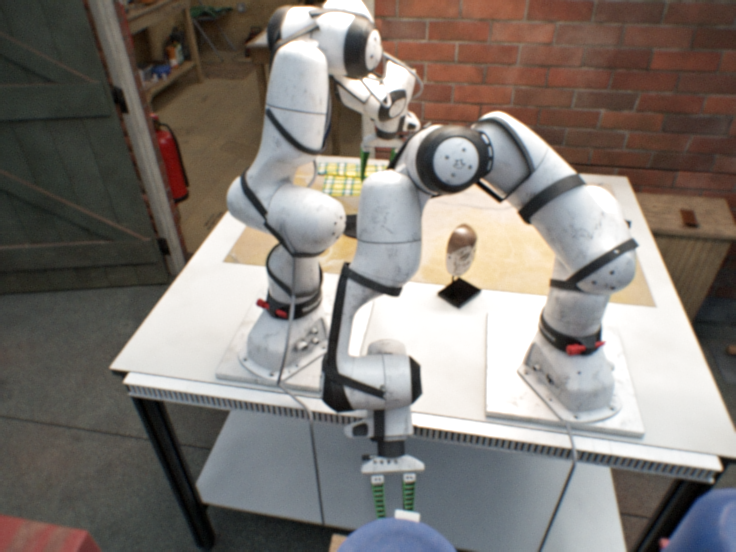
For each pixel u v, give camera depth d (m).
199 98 5.148
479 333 1.261
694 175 2.076
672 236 2.044
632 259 0.843
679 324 1.275
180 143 4.315
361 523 1.567
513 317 1.276
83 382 2.322
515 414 1.053
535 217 0.893
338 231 0.984
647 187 2.142
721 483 1.904
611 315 1.304
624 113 1.982
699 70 1.847
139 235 2.644
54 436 2.105
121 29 2.302
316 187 1.838
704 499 0.490
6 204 2.488
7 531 0.218
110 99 2.234
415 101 2.098
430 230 1.612
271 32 0.977
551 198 0.849
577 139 2.070
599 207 0.869
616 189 1.801
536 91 1.989
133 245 2.654
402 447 0.993
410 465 0.986
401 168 0.854
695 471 0.993
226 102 5.051
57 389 2.292
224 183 3.759
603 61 1.885
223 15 6.212
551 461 1.719
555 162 0.859
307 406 1.092
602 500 1.612
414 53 1.984
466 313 1.317
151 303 2.739
